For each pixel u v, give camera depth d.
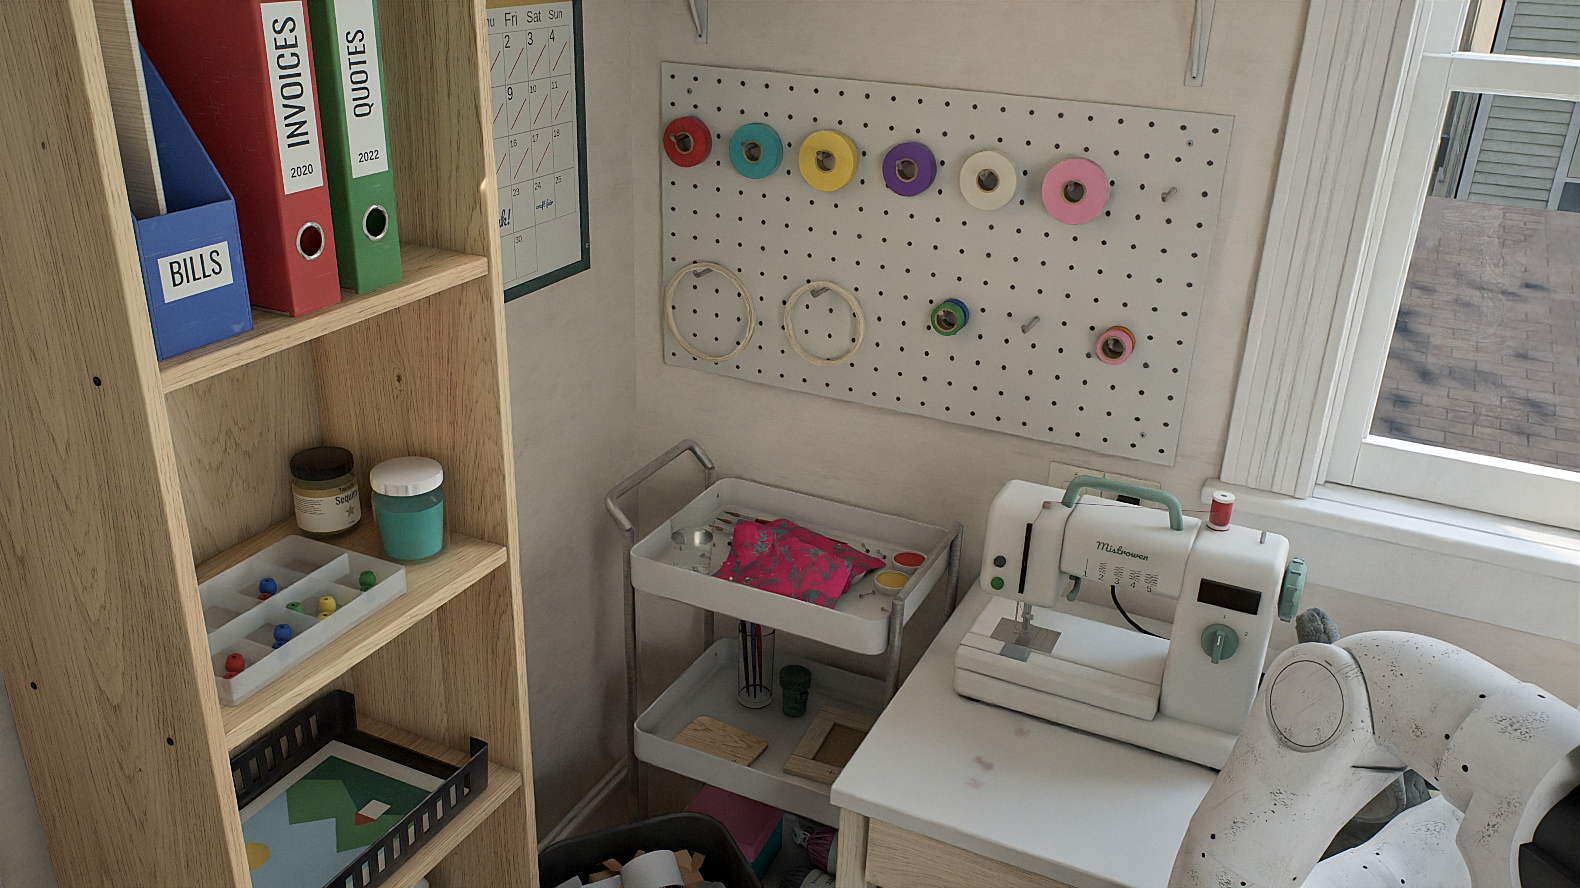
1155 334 1.768
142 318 0.938
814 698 2.211
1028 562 1.619
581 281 2.003
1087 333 1.810
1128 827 1.479
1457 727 0.858
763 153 1.887
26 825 1.286
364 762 1.566
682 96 1.960
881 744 1.609
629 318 2.159
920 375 1.951
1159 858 1.432
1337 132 1.580
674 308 2.106
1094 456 1.896
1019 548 1.619
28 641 1.154
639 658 2.452
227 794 1.115
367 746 1.598
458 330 1.353
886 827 1.530
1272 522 1.794
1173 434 1.808
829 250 1.943
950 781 1.546
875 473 2.075
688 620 2.368
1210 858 0.982
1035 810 1.501
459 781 1.472
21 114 0.899
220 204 1.011
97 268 0.923
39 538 1.085
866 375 1.992
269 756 1.538
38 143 0.902
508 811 1.605
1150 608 1.944
